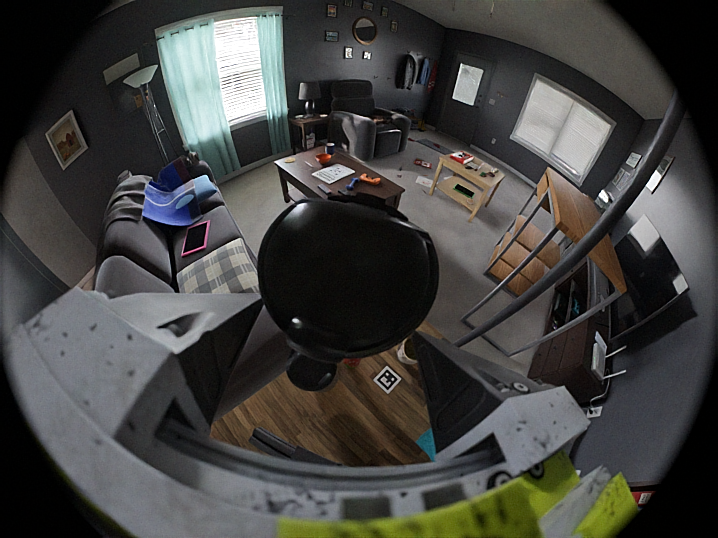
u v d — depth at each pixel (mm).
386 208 103
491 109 2763
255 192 2071
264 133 2161
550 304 1470
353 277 78
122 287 436
